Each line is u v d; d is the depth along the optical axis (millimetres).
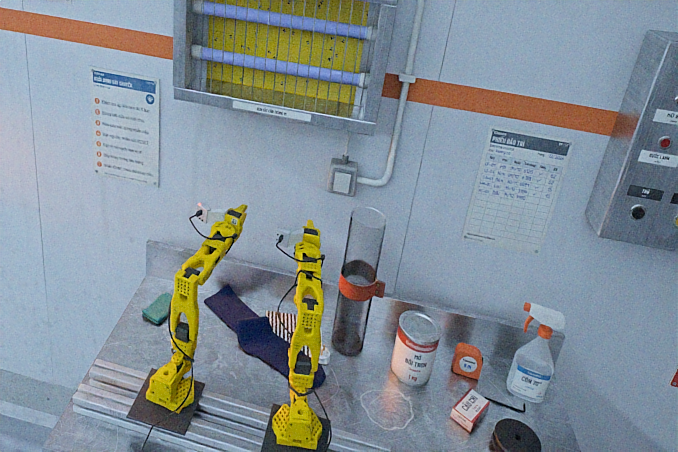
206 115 1568
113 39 1540
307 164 1561
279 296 1634
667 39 1185
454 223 1537
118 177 1698
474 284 1593
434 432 1326
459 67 1384
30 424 2200
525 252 1522
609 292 1520
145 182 1685
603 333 1568
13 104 1682
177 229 1729
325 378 1432
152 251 1667
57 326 1981
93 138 1665
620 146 1309
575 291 1539
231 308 1603
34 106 1670
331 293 1594
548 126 1393
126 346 1455
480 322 1531
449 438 1316
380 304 1574
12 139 1729
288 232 1336
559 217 1472
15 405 2182
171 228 1732
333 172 1501
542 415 1401
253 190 1626
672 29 1261
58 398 2106
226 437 1215
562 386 1657
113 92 1596
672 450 1661
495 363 1541
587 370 1621
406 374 1436
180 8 1337
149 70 1553
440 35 1366
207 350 1470
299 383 1229
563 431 1365
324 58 1413
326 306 1614
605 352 1588
